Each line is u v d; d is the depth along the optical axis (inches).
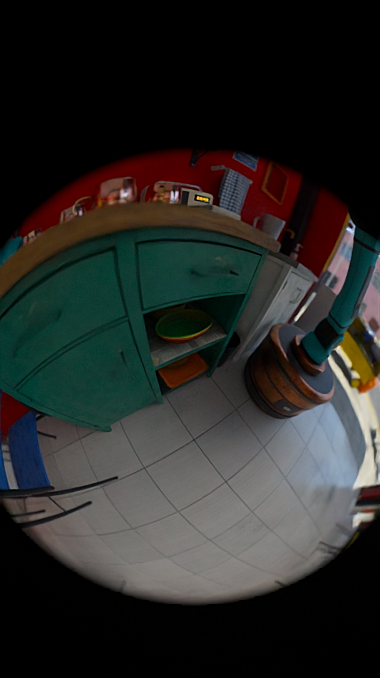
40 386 6.73
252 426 31.41
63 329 5.85
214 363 30.48
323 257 15.13
